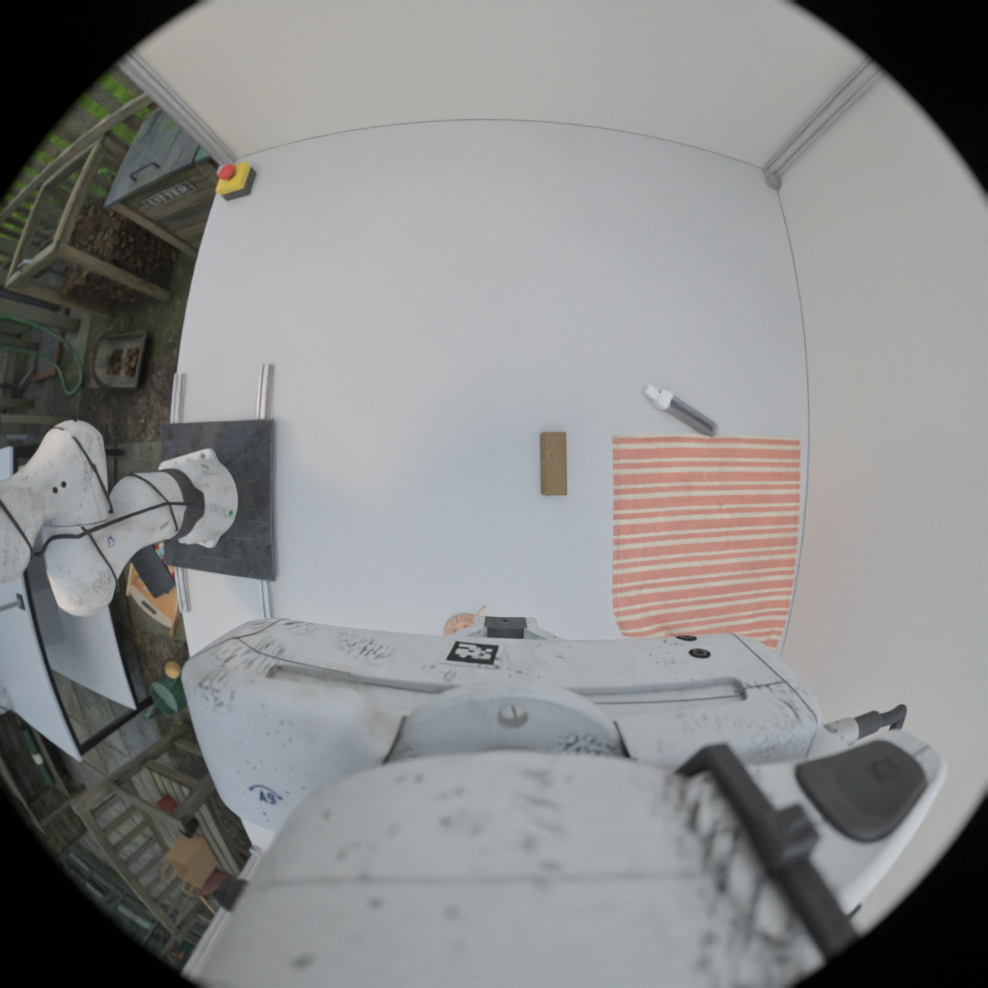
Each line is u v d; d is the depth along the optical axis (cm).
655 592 71.8
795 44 24.9
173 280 141.5
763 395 68.9
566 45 41.8
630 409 69.6
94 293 114.7
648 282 67.7
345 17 32.2
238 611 73.4
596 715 8.7
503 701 8.6
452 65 48.2
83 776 169.4
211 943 39.7
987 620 23.9
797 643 68.0
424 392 69.8
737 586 71.6
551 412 69.8
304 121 59.0
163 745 135.4
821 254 56.7
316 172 66.2
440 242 67.6
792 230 63.9
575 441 70.1
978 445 27.8
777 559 71.2
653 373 69.0
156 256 126.4
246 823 78.9
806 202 56.2
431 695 11.1
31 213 63.7
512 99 58.2
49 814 113.0
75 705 161.8
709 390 69.1
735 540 71.0
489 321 68.7
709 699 10.5
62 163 66.0
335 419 70.3
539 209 66.8
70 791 151.7
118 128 127.5
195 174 81.9
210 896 121.3
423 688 11.4
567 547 71.5
